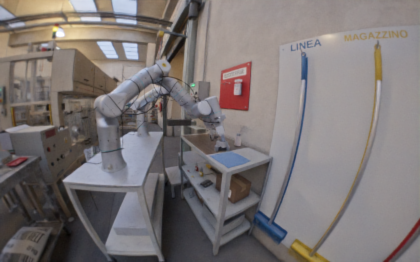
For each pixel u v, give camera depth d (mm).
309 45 538
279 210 776
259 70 906
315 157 584
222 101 1357
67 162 944
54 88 1002
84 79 1442
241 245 898
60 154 825
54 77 968
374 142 318
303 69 566
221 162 726
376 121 290
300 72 623
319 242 454
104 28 4745
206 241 941
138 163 702
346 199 409
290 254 582
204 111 800
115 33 5179
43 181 503
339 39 387
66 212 725
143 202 526
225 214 748
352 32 319
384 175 265
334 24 386
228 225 877
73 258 439
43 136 596
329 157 514
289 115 722
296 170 686
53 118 1061
